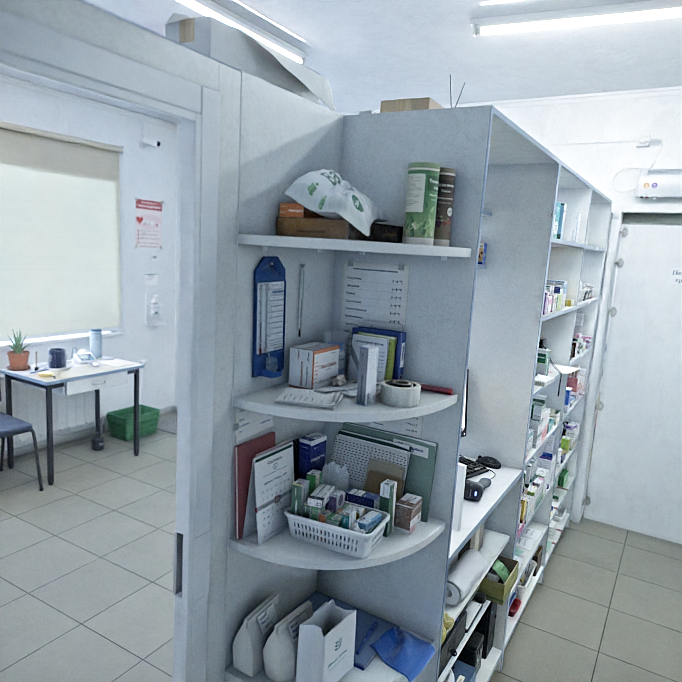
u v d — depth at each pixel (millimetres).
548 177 2165
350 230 1329
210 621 1431
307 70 1628
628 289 3700
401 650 1597
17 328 4368
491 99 3870
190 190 1190
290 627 1478
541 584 3172
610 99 3568
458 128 1469
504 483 2191
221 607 1461
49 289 4542
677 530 3717
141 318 5362
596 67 3124
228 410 1378
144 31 1043
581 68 3153
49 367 4242
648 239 3613
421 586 1673
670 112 3430
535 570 3051
